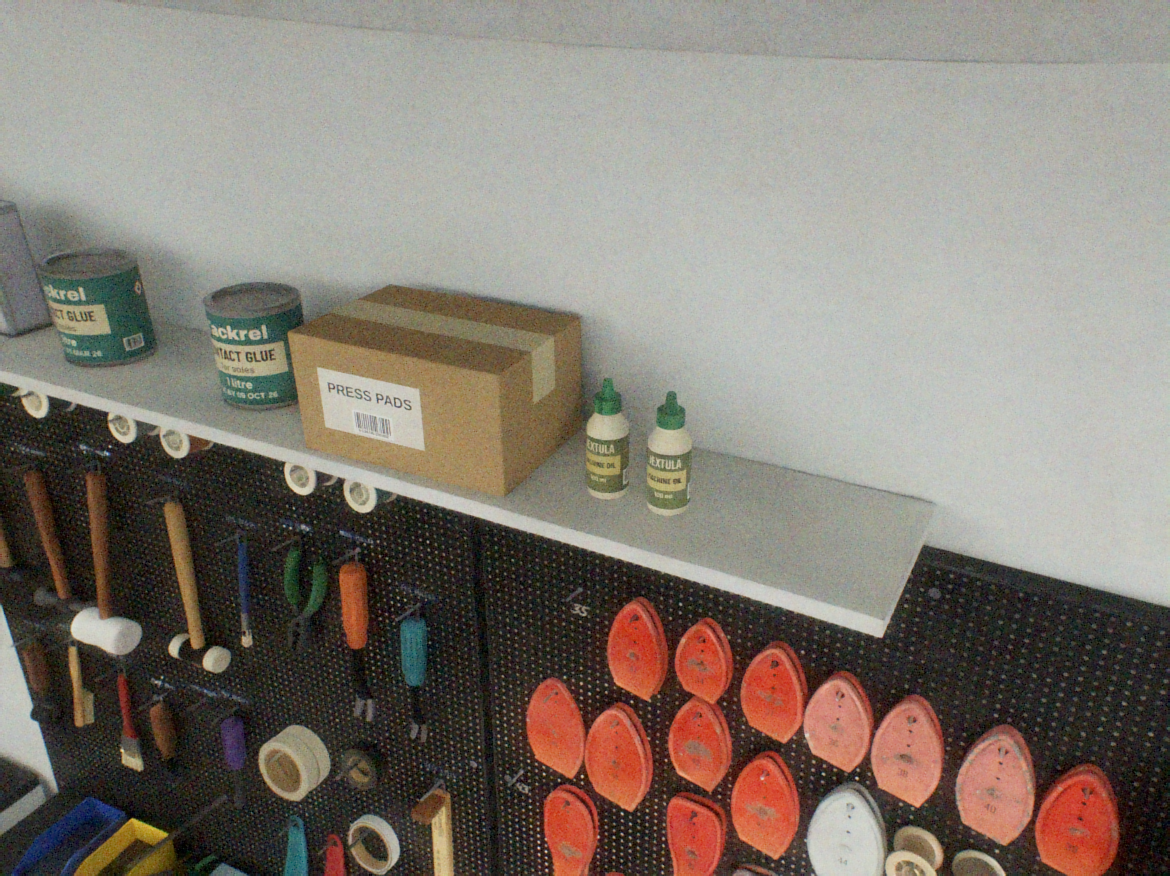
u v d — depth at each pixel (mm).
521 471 1063
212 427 1189
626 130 1027
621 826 1433
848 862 1222
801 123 943
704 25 904
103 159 1410
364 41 1134
